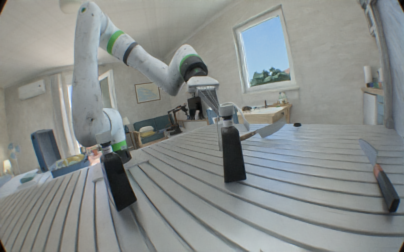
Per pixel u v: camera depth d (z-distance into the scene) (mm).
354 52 985
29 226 159
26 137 1830
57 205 285
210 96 426
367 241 78
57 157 1423
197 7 2106
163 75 593
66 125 2625
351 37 957
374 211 107
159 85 620
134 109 3870
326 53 1279
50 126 2324
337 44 1132
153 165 558
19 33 702
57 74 2287
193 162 521
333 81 1299
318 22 1230
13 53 858
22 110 1729
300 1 1303
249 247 166
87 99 374
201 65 492
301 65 1586
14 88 1487
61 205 288
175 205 296
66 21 1252
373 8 222
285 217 198
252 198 271
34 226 168
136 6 1693
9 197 237
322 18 1170
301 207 204
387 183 108
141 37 2694
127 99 3722
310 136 508
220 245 181
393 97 253
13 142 1522
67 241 169
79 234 196
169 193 346
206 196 312
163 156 646
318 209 183
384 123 324
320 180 250
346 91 1188
